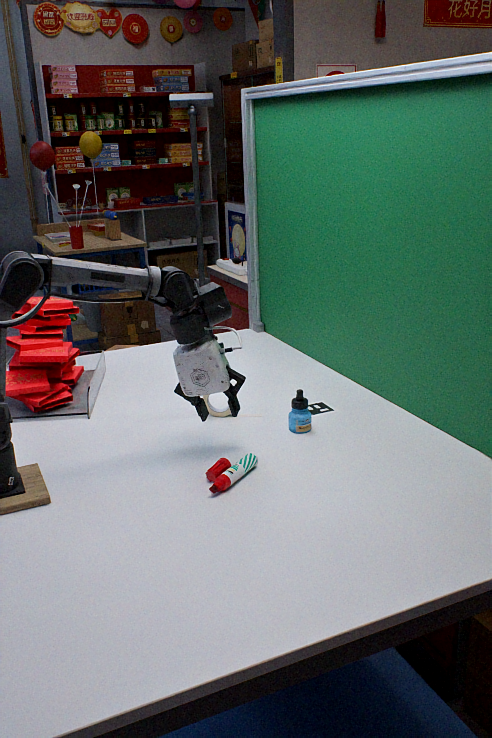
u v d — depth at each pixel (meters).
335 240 1.748
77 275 1.201
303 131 1.802
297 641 0.895
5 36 7.285
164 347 2.111
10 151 7.622
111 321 4.085
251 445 1.446
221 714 1.535
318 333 1.911
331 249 1.773
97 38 5.920
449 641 1.792
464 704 1.806
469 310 1.342
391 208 1.514
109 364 1.977
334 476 1.307
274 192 2.010
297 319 2.012
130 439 1.495
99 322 4.378
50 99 5.889
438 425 1.491
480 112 1.230
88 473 1.353
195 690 0.831
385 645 0.964
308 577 1.020
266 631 0.914
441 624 1.001
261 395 1.710
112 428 1.553
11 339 1.685
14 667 0.869
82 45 5.886
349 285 1.723
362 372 1.736
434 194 1.378
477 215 1.280
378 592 0.982
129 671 0.856
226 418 1.583
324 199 1.763
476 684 1.746
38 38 5.729
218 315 1.329
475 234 1.292
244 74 5.603
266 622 0.931
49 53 5.796
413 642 1.944
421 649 1.913
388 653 1.692
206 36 6.304
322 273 1.836
